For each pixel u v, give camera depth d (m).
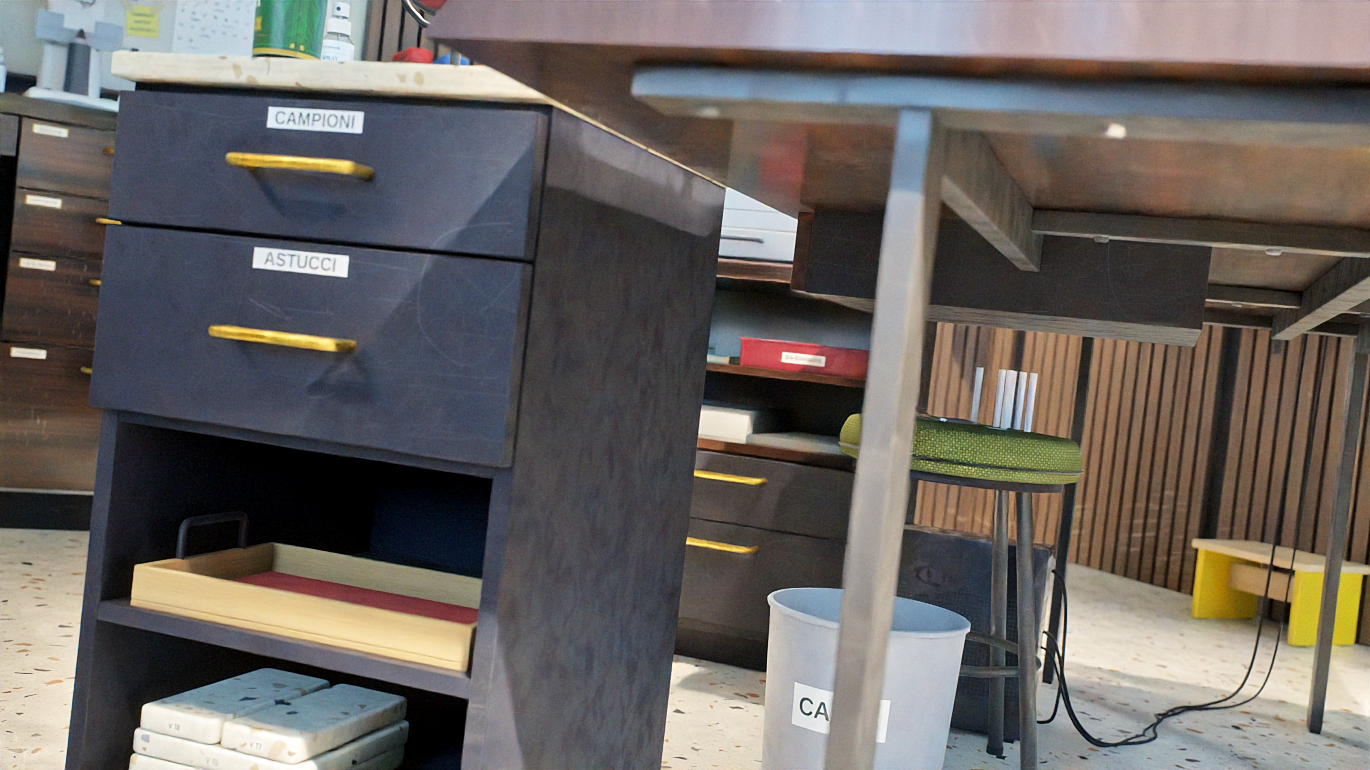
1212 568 3.461
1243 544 3.479
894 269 0.765
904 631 1.426
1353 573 3.261
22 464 2.819
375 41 3.628
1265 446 3.617
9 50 3.255
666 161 1.287
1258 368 3.659
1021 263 1.343
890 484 0.768
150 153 1.156
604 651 1.281
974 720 2.063
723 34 0.759
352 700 1.308
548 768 1.188
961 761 1.927
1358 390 2.329
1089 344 2.477
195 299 1.138
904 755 1.445
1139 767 2.003
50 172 2.802
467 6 0.814
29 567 2.523
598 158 1.140
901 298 0.764
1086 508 4.173
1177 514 3.859
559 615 1.172
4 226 3.260
